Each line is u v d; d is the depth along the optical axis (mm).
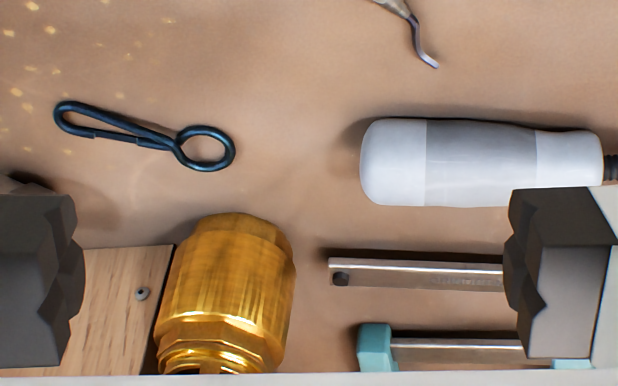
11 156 394
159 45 332
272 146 369
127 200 410
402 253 418
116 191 406
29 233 107
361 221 402
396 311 458
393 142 331
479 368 495
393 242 412
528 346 111
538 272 106
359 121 352
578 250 104
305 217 405
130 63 341
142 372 390
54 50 340
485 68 322
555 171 325
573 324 109
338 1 306
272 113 354
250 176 386
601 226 107
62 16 326
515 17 303
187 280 382
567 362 436
